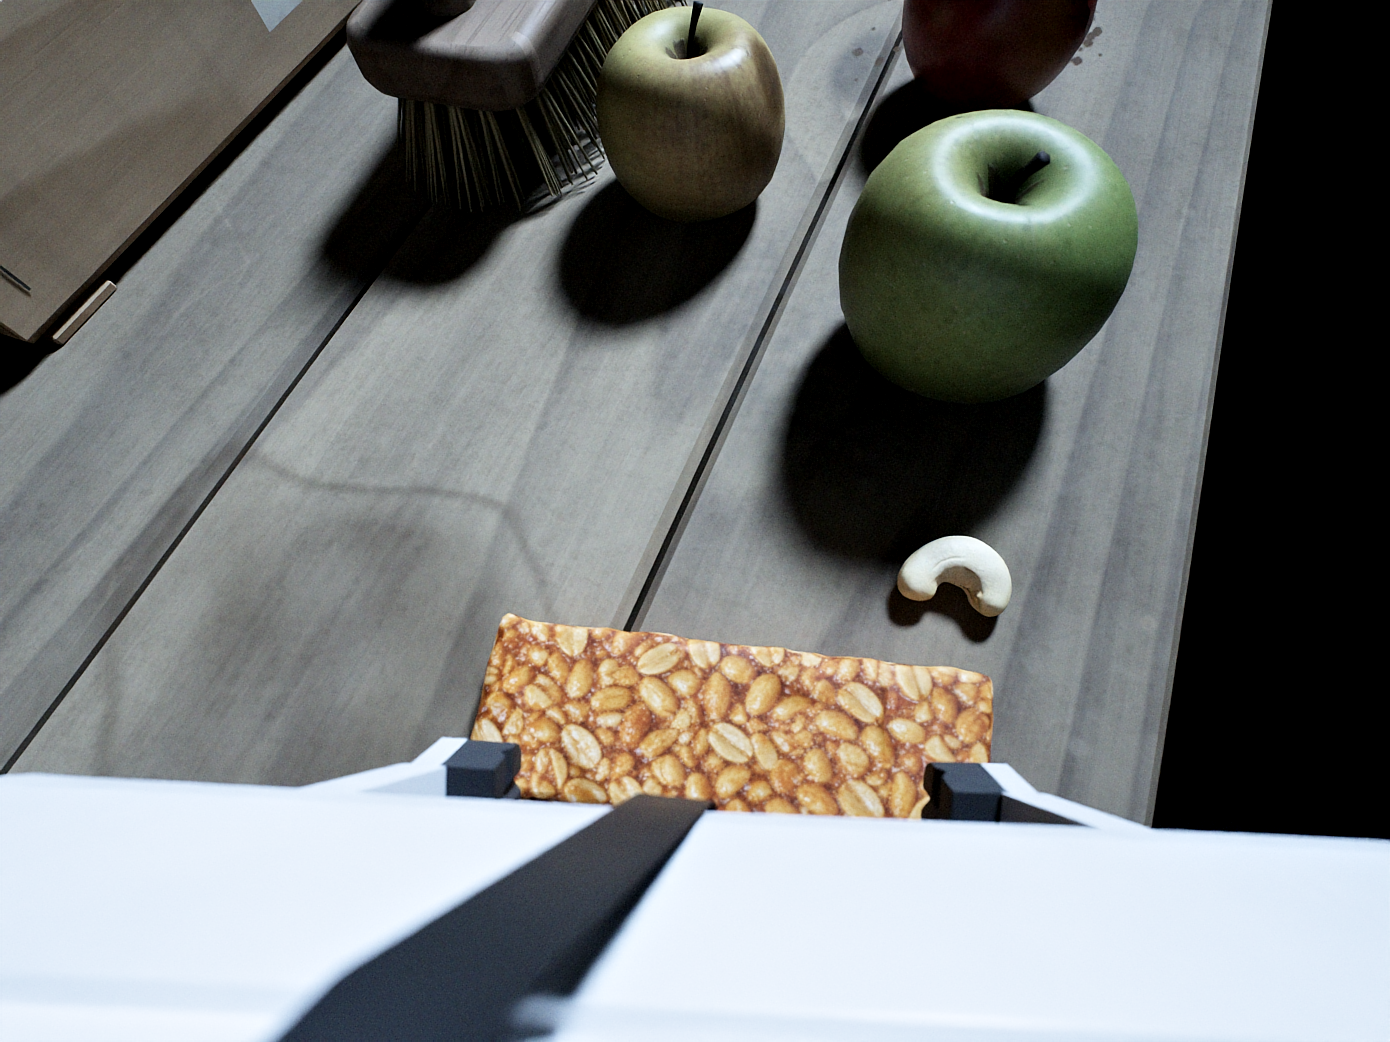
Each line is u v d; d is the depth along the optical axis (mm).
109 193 242
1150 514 201
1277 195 1310
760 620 194
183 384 236
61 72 219
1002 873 78
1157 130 264
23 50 210
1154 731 177
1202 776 910
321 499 216
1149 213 248
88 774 185
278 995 56
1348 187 1310
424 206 269
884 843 83
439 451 221
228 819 82
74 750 188
